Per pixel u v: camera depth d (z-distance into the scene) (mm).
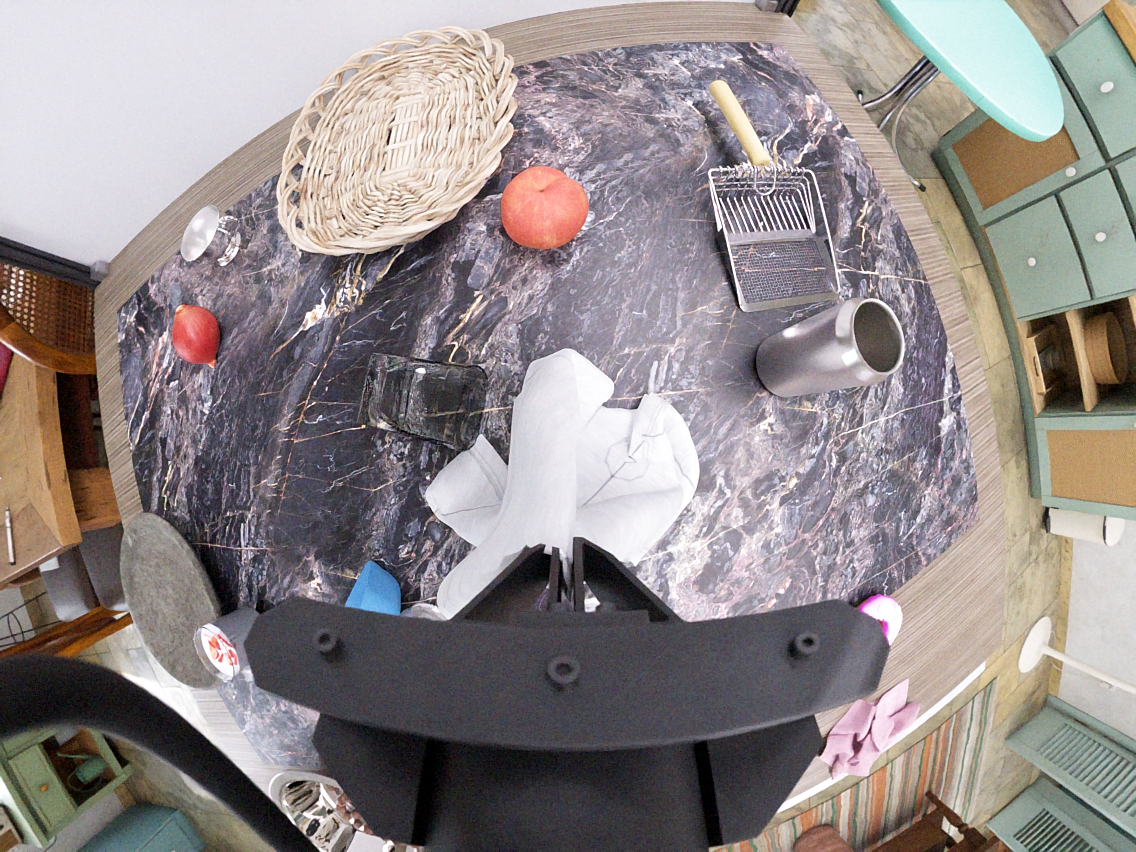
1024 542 1185
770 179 404
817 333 276
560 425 200
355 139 376
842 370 259
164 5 156
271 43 264
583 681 52
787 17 407
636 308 401
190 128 300
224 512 391
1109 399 770
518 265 399
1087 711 934
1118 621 841
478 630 59
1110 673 847
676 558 401
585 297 400
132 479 388
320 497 395
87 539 645
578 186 335
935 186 1174
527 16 394
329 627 55
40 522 343
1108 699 835
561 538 122
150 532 339
